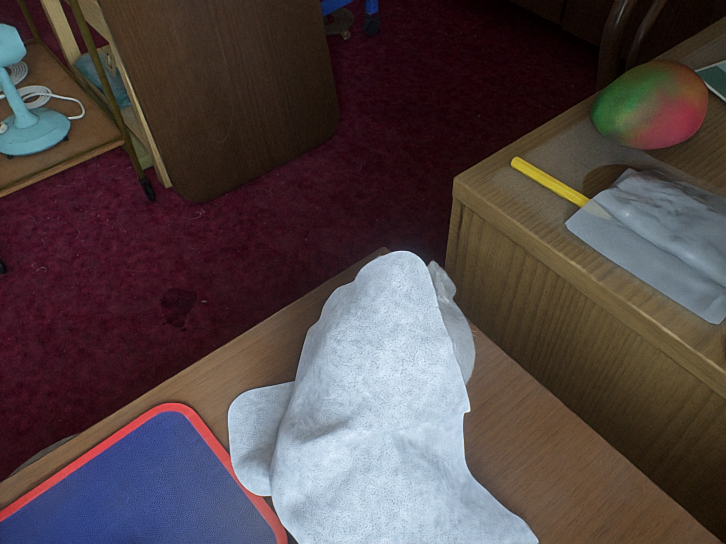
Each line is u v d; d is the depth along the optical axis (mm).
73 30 2411
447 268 787
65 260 1621
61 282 1572
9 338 1462
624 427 653
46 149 1598
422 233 1661
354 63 2218
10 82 1512
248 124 1717
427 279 363
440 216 1702
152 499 431
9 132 1580
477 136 1930
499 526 397
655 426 612
